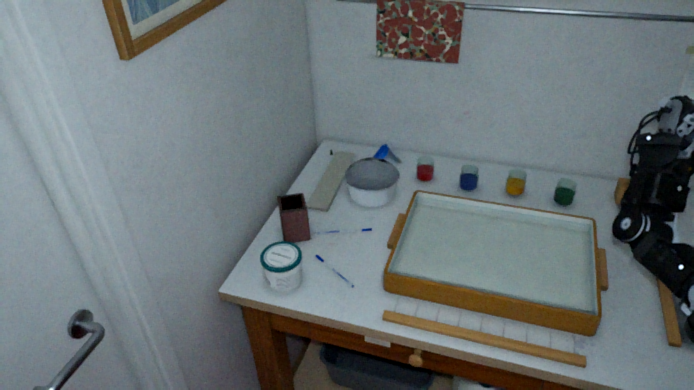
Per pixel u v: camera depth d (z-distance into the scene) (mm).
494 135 1525
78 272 900
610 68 1316
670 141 865
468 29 1373
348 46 1511
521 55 1368
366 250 1287
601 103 1373
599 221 1337
